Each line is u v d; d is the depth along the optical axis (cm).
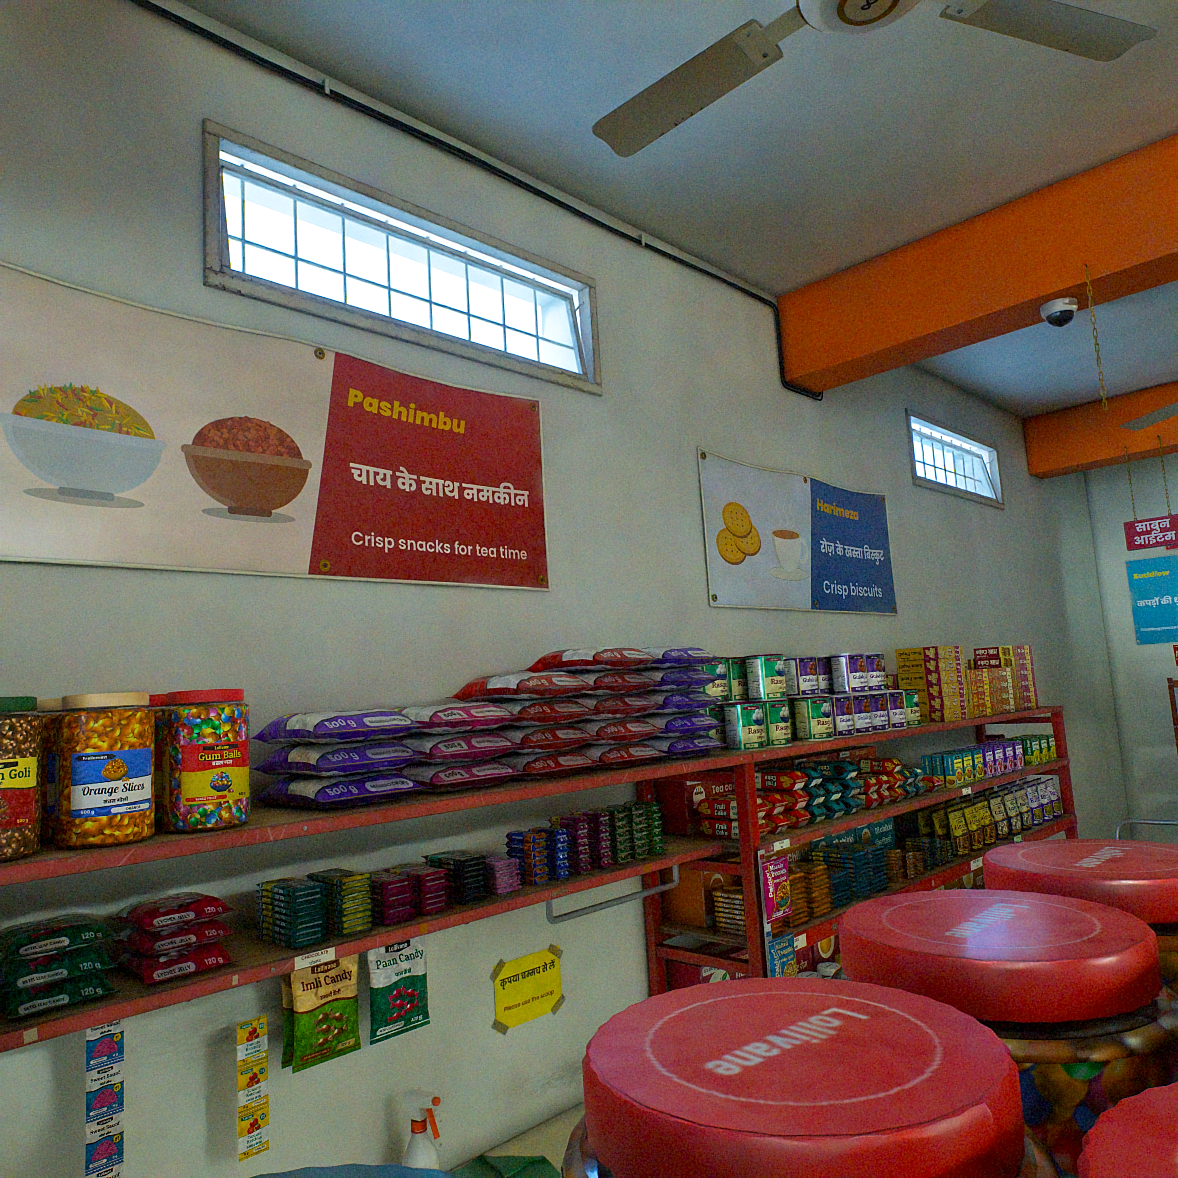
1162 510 571.9
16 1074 141.5
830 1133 18.9
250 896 171.2
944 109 234.4
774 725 241.7
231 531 177.2
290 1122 171.0
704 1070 22.5
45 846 127.6
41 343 157.2
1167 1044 29.0
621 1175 21.0
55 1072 145.2
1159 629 569.5
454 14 192.1
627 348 273.8
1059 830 374.3
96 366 163.0
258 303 188.3
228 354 181.1
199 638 170.6
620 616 255.9
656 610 267.6
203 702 135.2
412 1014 179.6
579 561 246.9
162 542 167.3
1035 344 407.9
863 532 366.0
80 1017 125.0
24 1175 140.6
